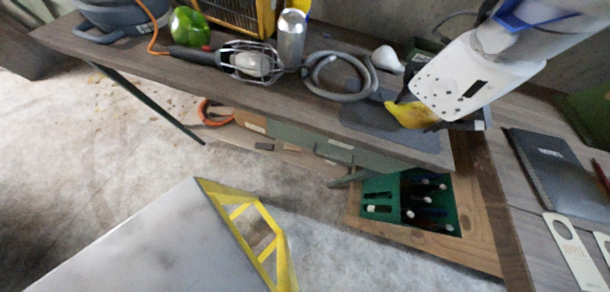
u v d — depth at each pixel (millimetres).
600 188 334
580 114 423
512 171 330
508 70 161
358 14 477
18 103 1143
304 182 1103
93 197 932
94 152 1046
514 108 423
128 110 1209
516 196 305
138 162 1047
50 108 1151
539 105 440
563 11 117
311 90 361
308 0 346
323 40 471
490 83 178
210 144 1156
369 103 371
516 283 256
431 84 236
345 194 1095
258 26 409
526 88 470
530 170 329
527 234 274
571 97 447
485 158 351
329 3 474
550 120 416
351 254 939
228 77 365
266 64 316
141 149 1087
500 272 288
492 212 311
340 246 951
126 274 191
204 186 266
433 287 908
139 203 942
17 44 1125
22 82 1222
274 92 359
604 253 272
